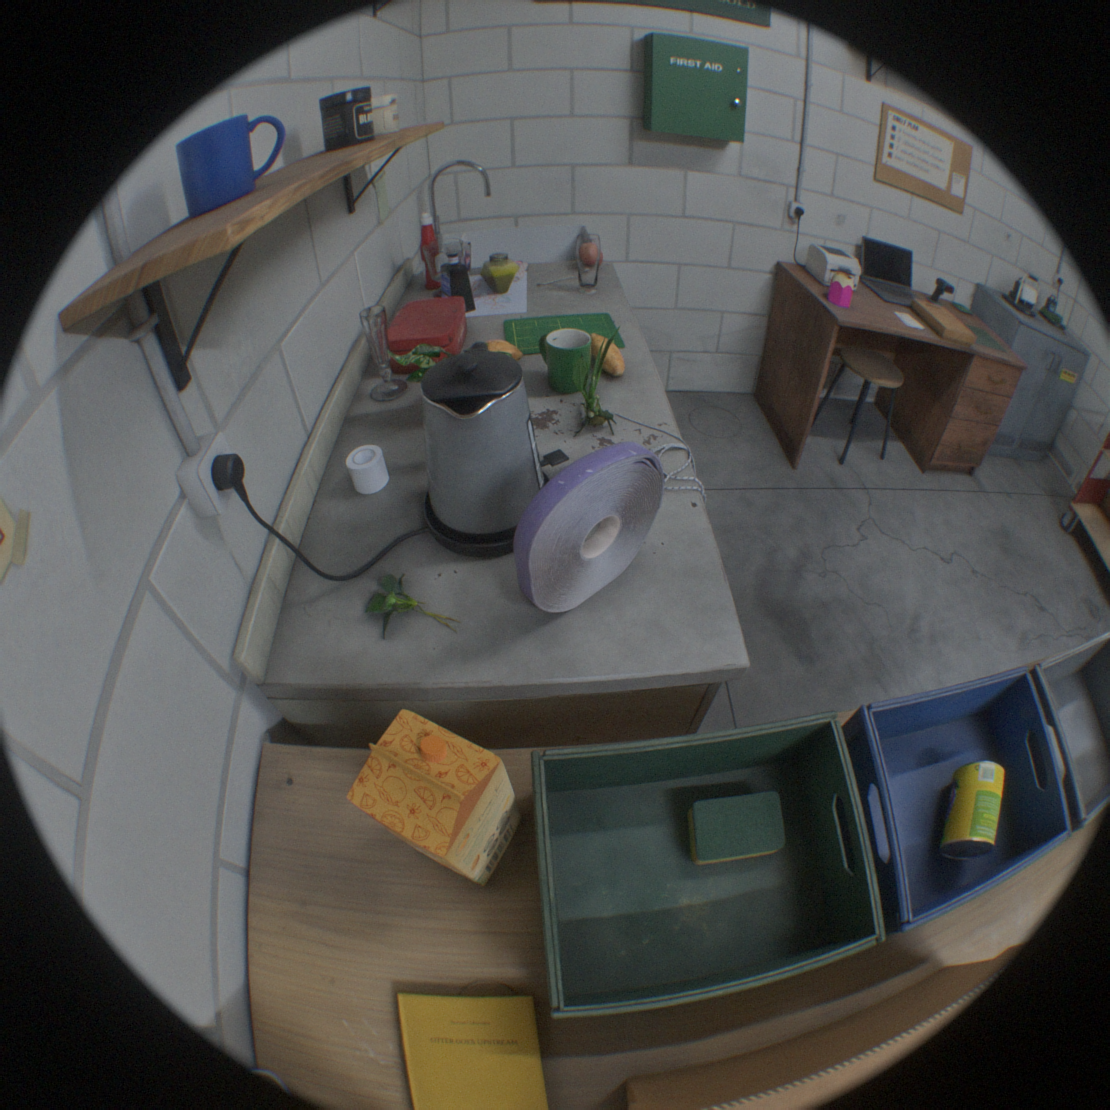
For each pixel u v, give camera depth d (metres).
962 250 1.763
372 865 0.494
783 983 0.398
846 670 1.581
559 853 0.502
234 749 0.539
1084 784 0.451
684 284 2.095
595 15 1.096
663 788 0.545
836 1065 0.217
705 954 0.423
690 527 0.742
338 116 0.529
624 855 0.499
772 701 1.529
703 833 0.481
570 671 0.607
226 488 0.503
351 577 0.678
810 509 2.036
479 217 1.809
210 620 0.524
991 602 1.721
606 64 1.290
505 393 0.576
